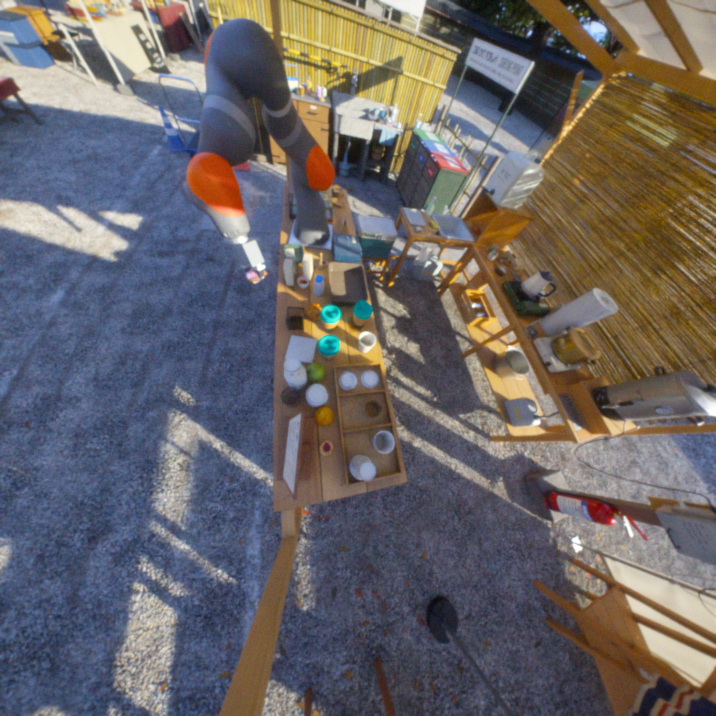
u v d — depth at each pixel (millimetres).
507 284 1580
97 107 2866
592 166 1316
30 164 2074
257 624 326
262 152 3025
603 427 1121
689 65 891
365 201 3144
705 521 813
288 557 527
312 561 1181
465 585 1286
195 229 2151
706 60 838
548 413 2094
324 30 2229
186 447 1299
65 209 1906
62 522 1008
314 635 1036
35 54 2958
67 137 2405
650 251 1103
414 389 1861
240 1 1963
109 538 1029
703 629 896
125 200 2130
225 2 1951
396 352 2004
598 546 1567
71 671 797
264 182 2842
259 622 330
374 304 2230
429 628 1129
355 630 1079
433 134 2863
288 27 2172
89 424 1227
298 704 908
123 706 798
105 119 2757
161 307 1687
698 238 939
